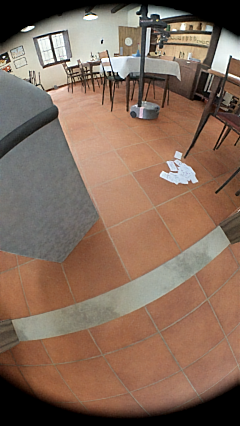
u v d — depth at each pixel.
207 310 0.493
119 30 1.638
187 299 0.535
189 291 0.555
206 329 0.440
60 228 0.460
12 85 0.100
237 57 0.776
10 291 0.522
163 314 0.508
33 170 0.244
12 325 0.414
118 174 0.910
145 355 0.400
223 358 0.320
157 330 0.468
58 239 0.483
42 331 0.437
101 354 0.403
